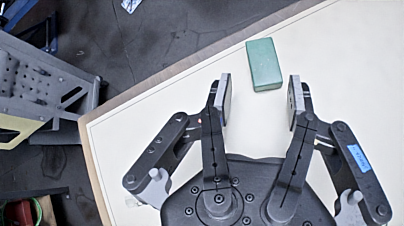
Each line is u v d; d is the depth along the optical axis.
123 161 0.217
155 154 0.114
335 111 0.157
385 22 0.152
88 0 1.630
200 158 0.190
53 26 1.689
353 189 0.076
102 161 0.227
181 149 0.136
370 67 0.152
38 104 0.791
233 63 0.201
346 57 0.162
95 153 0.233
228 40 0.210
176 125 0.126
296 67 0.178
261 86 0.170
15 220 1.020
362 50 0.158
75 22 1.612
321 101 0.163
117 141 0.226
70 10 1.699
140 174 0.107
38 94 0.796
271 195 0.076
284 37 0.189
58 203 1.221
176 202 0.092
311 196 0.078
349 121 0.150
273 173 0.091
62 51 1.574
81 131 0.249
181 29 1.200
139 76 1.220
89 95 1.115
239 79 0.195
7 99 0.653
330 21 0.175
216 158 0.098
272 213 0.071
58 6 1.814
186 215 0.086
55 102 0.882
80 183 1.191
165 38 1.223
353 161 0.081
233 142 0.183
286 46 0.186
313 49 0.176
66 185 1.229
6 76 0.656
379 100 0.143
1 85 0.607
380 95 0.143
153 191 0.105
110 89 1.276
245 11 1.085
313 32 0.179
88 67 1.401
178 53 1.165
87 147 0.240
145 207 0.196
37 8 2.011
